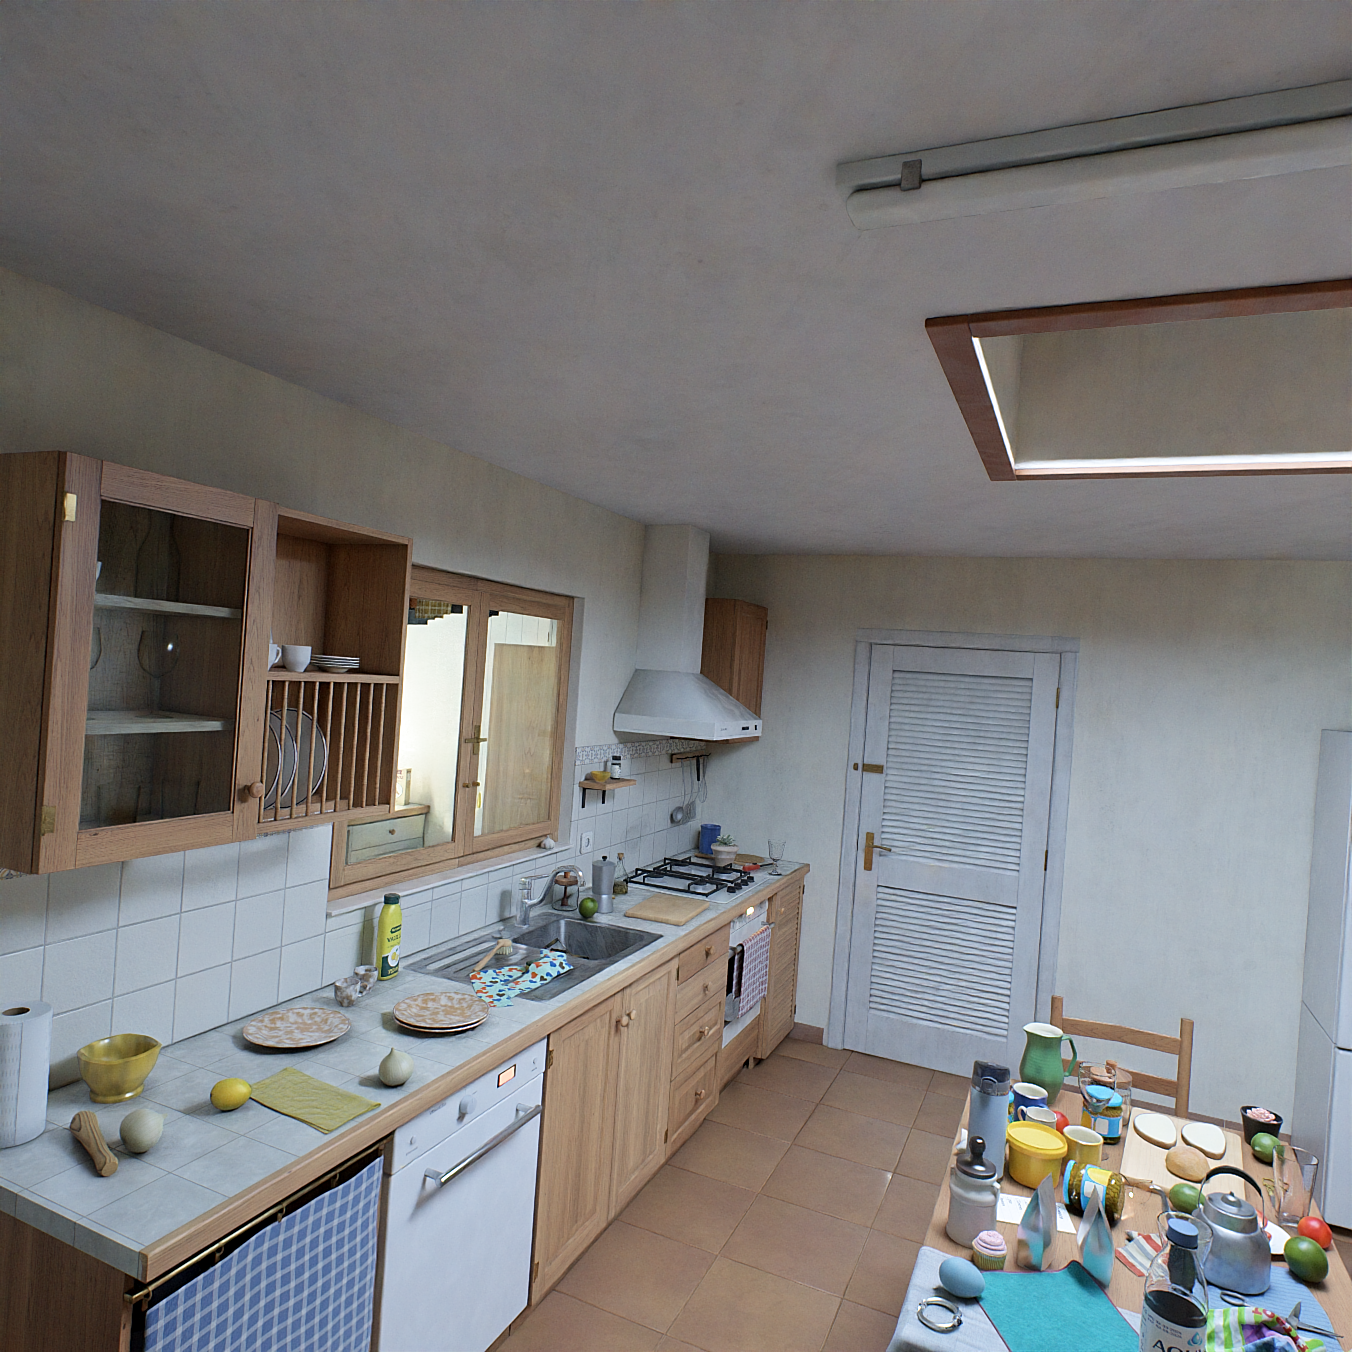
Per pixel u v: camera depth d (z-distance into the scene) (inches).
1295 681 151.69
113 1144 65.62
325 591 95.36
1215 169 39.63
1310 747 150.62
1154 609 160.45
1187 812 157.64
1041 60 37.14
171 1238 55.68
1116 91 38.70
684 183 48.35
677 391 84.18
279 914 92.68
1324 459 92.31
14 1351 58.93
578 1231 106.07
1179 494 110.97
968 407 80.62
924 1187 132.99
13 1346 58.98
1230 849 154.91
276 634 89.98
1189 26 34.72
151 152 48.97
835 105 40.95
